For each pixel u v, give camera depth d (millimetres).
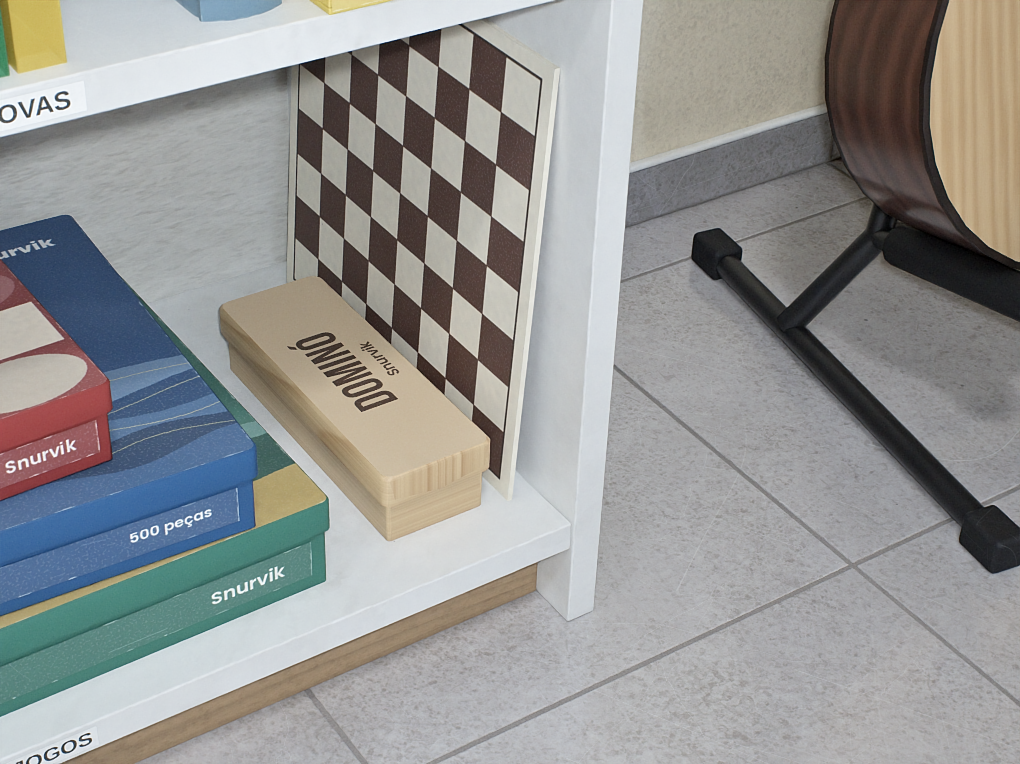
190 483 817
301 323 1016
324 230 1067
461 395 978
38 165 1019
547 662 966
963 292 1077
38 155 1016
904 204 1059
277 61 702
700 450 1122
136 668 854
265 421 1015
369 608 895
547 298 902
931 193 1013
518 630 985
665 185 1336
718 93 1330
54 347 809
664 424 1143
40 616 806
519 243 890
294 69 1048
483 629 985
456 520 950
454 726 926
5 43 674
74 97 659
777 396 1171
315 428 960
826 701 949
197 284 1125
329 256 1070
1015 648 986
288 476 890
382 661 962
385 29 723
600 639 982
